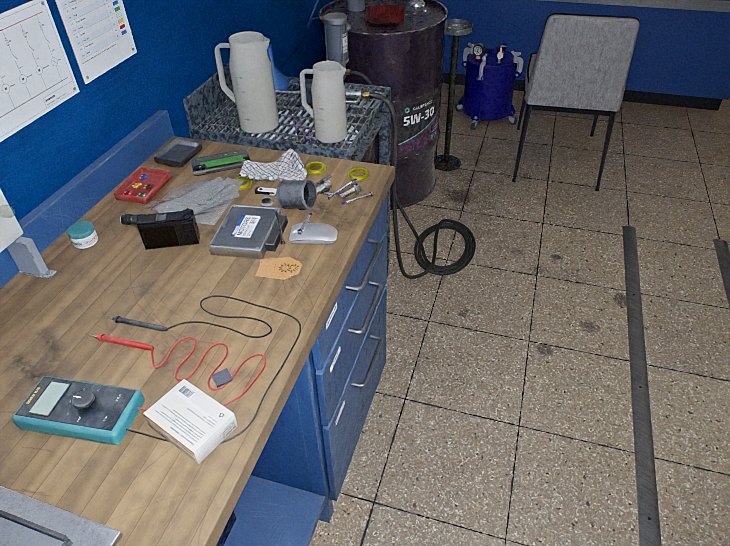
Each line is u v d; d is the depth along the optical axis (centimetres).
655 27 343.4
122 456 88.9
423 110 263.1
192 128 178.4
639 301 237.9
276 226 129.0
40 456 89.3
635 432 191.6
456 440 191.1
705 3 328.0
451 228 277.6
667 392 203.6
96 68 137.3
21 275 122.0
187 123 178.2
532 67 302.5
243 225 129.3
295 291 116.2
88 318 111.8
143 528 80.3
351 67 247.2
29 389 99.1
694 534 166.1
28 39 117.9
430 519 171.3
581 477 180.2
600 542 165.0
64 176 134.0
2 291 118.4
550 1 351.1
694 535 165.9
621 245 266.1
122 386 99.2
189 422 88.7
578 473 181.2
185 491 84.3
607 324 228.9
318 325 111.0
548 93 277.7
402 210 270.4
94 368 102.3
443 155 330.1
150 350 105.2
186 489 84.6
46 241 128.4
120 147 146.8
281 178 147.4
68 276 121.4
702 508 171.8
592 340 222.8
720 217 280.5
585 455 185.9
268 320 110.3
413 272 255.3
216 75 186.1
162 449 89.7
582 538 166.0
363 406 176.6
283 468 157.0
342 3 271.6
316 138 173.6
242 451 89.1
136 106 153.9
